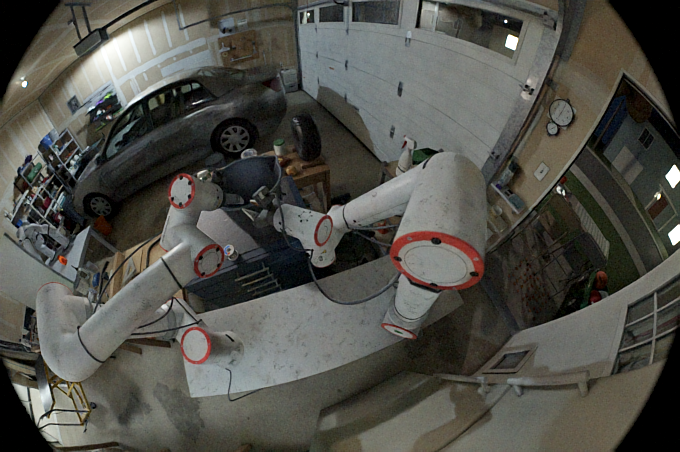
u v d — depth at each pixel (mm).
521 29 462
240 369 587
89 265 829
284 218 501
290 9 2680
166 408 961
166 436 790
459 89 1133
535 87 586
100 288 820
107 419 631
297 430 1033
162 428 828
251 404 1129
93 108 1959
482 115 1070
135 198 2399
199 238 358
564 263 1702
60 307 138
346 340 664
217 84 1906
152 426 806
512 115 855
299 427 1049
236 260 839
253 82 2103
